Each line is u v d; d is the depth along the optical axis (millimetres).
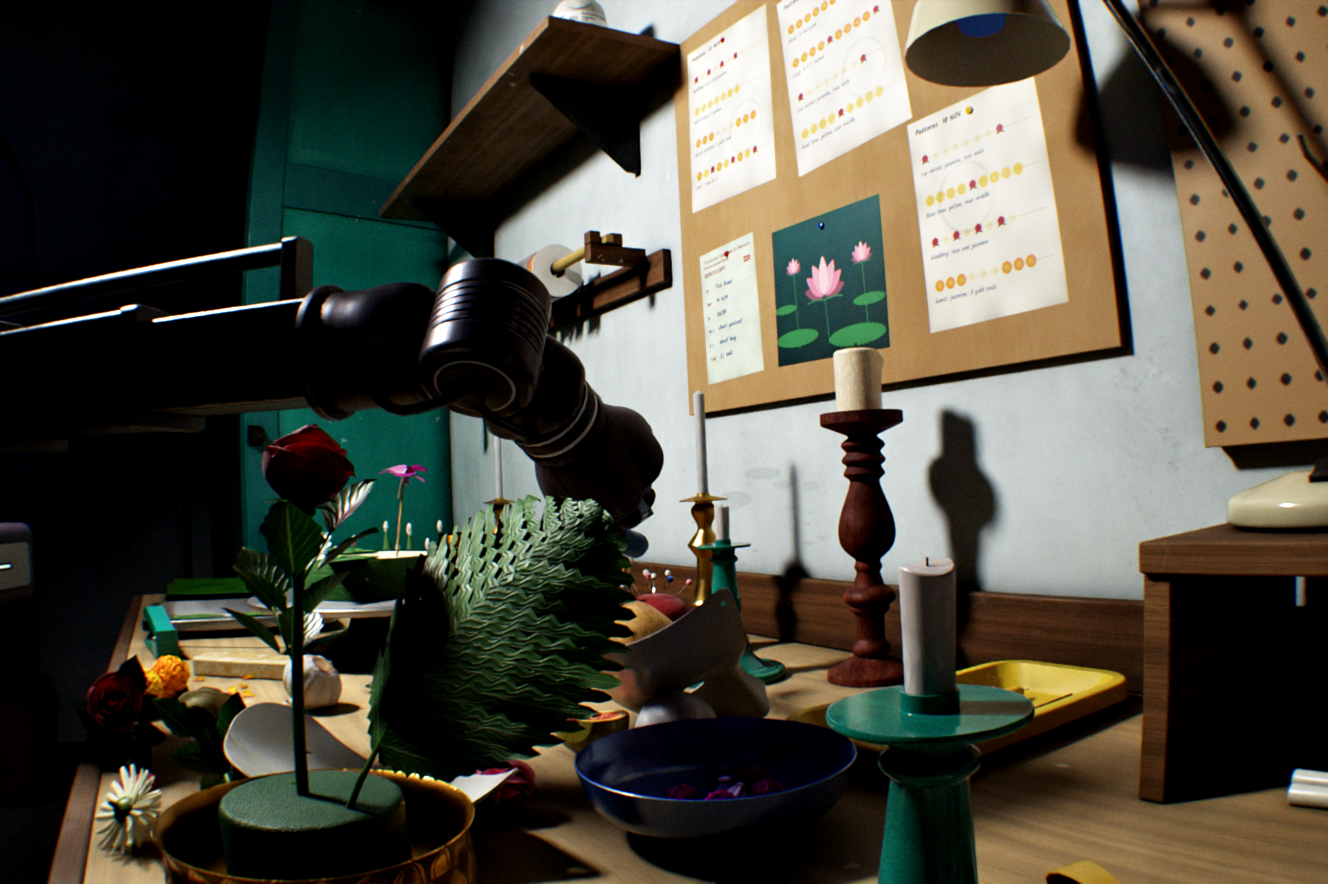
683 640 528
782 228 968
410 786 354
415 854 349
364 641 905
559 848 406
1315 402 480
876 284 846
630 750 478
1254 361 517
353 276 1852
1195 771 404
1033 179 684
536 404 518
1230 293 531
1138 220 613
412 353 487
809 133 924
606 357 1339
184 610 1195
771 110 979
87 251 2884
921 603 197
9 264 2837
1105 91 629
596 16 1162
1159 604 396
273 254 532
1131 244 620
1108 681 566
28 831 2134
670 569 1157
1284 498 368
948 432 785
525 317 493
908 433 827
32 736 2392
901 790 195
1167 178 589
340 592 888
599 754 459
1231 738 430
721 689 585
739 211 1035
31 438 577
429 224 1997
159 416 534
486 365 475
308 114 1784
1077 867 307
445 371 479
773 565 1001
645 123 1241
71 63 2844
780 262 971
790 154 953
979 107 728
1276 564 340
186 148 3104
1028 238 692
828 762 452
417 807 353
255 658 804
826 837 405
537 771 531
